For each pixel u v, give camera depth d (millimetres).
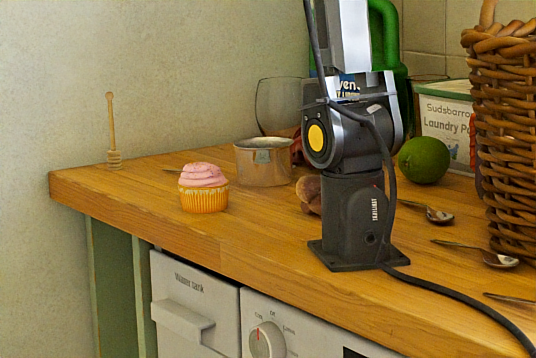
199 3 1668
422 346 939
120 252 1636
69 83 1571
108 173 1543
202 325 1349
